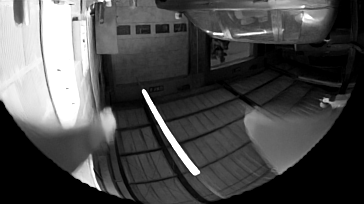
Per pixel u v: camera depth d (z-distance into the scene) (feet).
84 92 4.694
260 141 0.184
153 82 19.771
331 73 19.308
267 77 24.835
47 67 1.916
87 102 4.847
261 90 20.965
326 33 4.362
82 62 5.009
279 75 24.240
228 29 7.921
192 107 18.086
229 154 9.985
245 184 5.409
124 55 18.193
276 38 6.025
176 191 5.968
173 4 10.988
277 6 5.521
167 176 7.542
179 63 21.222
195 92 21.693
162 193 5.627
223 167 8.508
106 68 17.554
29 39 1.521
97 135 0.195
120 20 17.881
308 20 4.642
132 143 11.627
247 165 8.076
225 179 6.958
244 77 24.677
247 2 6.602
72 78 3.350
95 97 6.624
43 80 1.756
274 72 26.553
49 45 2.154
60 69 2.400
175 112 17.056
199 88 22.820
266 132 0.177
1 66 0.735
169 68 20.588
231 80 24.994
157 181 7.160
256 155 9.072
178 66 21.137
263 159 8.235
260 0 6.079
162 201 4.330
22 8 0.529
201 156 10.292
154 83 18.848
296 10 4.940
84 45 4.564
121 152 10.181
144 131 13.482
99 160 4.719
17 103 0.809
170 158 9.531
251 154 9.403
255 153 9.451
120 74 17.935
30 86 1.294
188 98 20.286
